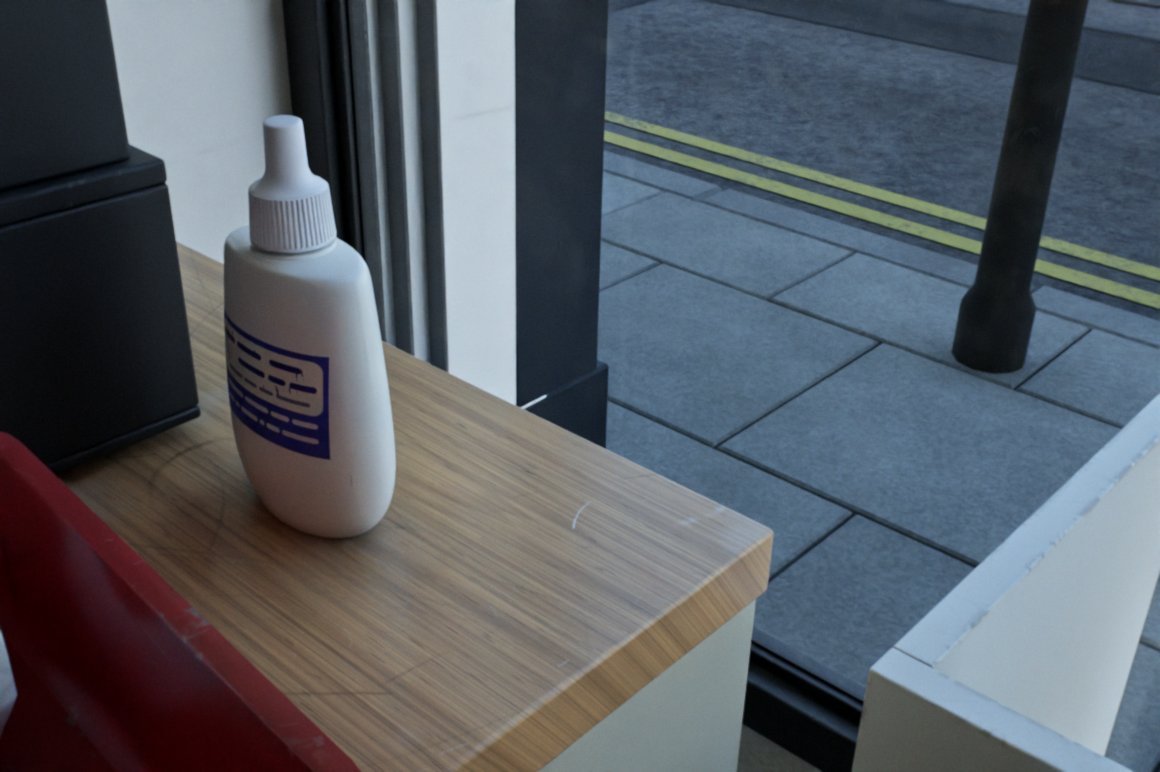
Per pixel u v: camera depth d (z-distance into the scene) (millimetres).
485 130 1428
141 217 399
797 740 1053
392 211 1356
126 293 405
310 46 1165
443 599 370
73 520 312
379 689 337
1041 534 576
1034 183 2459
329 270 354
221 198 1196
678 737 412
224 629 356
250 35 1160
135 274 405
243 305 367
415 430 451
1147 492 675
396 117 1296
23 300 380
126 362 414
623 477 428
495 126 1437
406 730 324
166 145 1134
